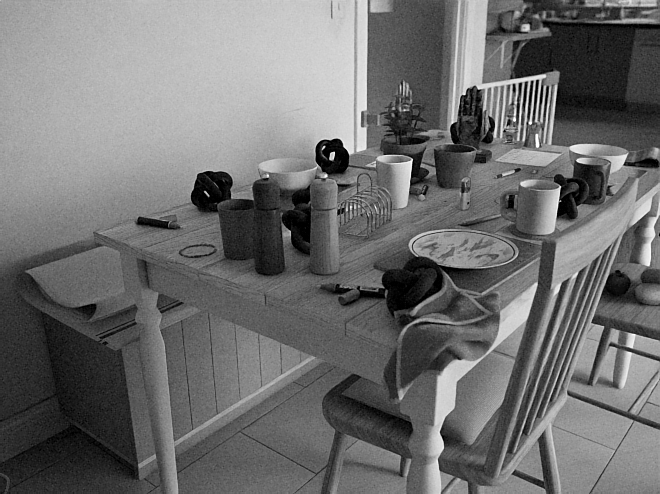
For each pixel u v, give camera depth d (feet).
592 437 6.301
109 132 6.188
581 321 4.044
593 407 6.755
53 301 5.504
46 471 5.918
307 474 5.851
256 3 7.258
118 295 5.110
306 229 4.038
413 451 3.427
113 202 6.392
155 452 5.286
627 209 3.712
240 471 5.895
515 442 3.789
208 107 7.054
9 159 5.509
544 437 4.636
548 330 3.418
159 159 6.704
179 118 6.786
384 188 4.660
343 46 8.592
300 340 3.823
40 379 6.197
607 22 22.770
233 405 6.428
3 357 5.858
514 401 3.396
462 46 11.029
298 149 8.348
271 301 3.585
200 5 6.678
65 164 5.913
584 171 4.966
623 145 18.221
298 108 8.176
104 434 5.869
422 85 12.278
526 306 4.139
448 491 4.796
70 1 5.617
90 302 5.201
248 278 3.792
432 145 7.061
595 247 3.301
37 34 5.461
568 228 3.079
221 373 6.190
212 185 4.834
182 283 4.414
